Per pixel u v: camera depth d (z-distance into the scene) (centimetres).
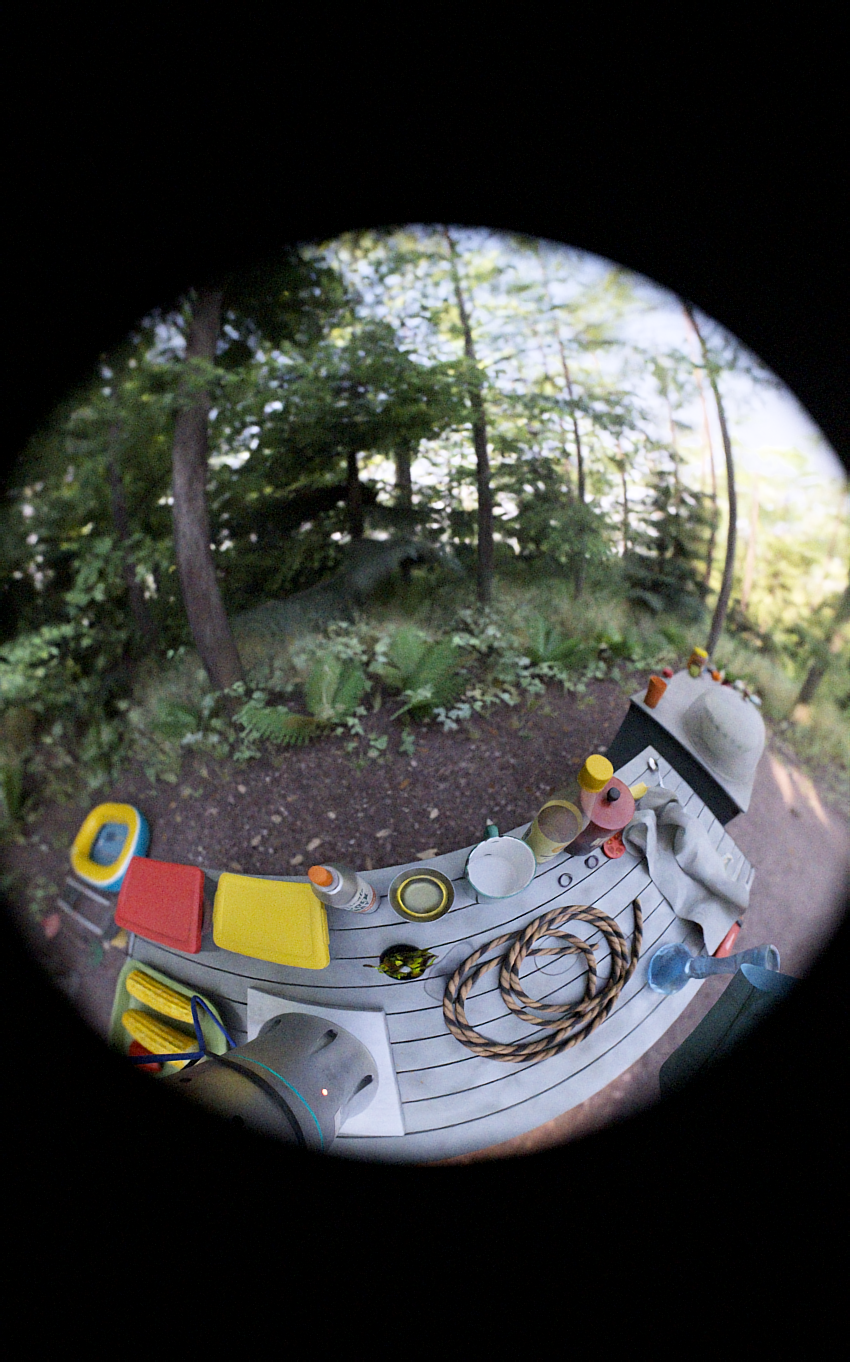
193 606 109.9
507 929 19.3
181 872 15.6
